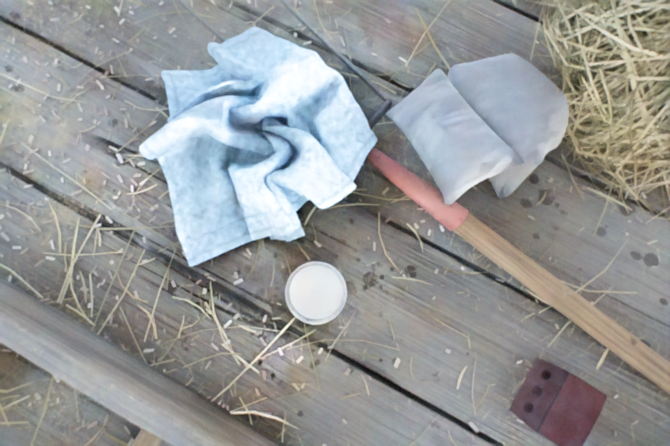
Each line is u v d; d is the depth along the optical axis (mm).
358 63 445
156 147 370
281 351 389
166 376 383
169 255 409
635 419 382
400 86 445
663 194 412
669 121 355
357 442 380
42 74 440
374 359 392
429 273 404
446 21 447
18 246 408
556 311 420
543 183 419
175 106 397
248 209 388
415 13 449
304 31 446
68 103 431
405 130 399
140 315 399
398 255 407
